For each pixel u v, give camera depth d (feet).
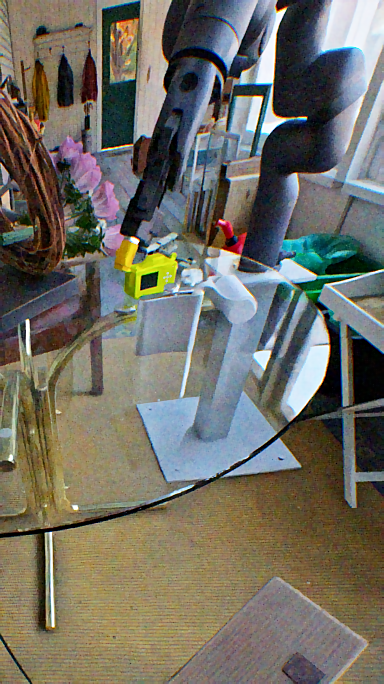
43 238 2.254
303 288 5.014
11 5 22.183
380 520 3.733
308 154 2.634
